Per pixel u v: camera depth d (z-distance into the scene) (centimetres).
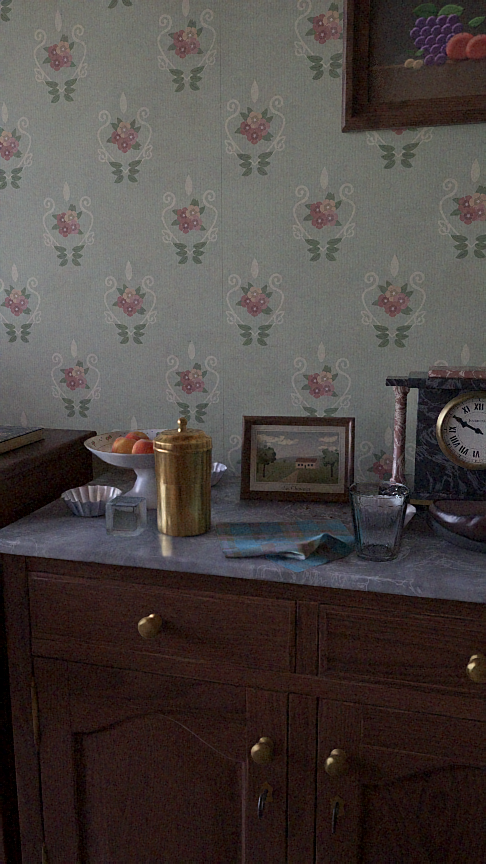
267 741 99.1
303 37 124.5
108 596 102.4
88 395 148.6
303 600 94.3
